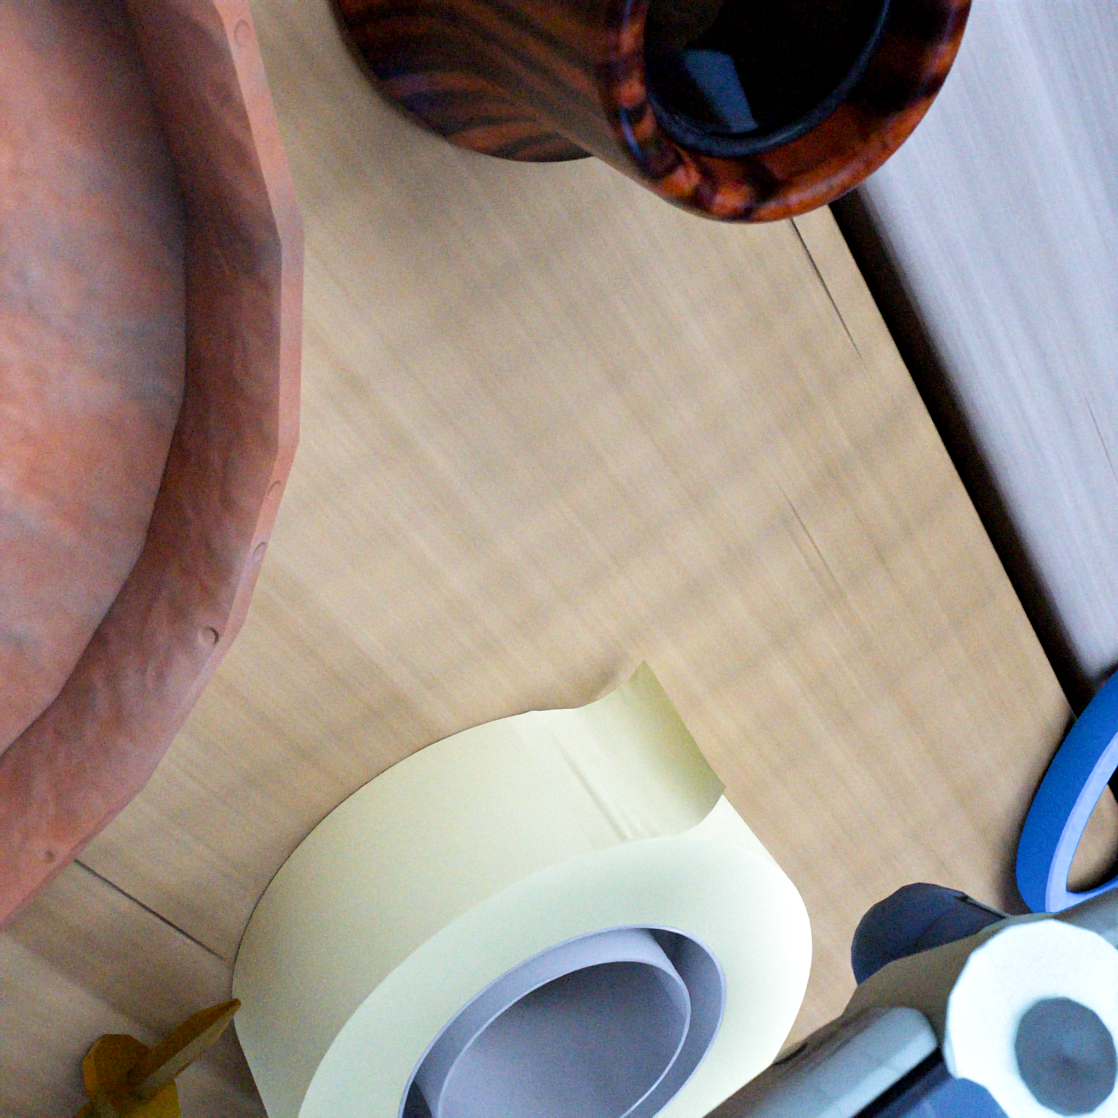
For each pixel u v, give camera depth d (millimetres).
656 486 150
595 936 154
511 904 142
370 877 146
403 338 130
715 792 147
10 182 106
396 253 126
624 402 143
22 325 111
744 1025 168
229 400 112
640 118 93
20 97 103
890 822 195
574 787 149
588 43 92
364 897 146
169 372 117
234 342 109
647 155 95
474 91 114
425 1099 157
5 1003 148
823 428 156
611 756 155
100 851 144
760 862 154
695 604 161
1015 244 154
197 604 117
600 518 149
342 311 126
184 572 118
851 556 167
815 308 147
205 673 120
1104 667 199
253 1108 171
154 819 145
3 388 113
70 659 125
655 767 153
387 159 121
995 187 150
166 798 144
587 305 136
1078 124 150
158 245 112
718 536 157
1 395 113
